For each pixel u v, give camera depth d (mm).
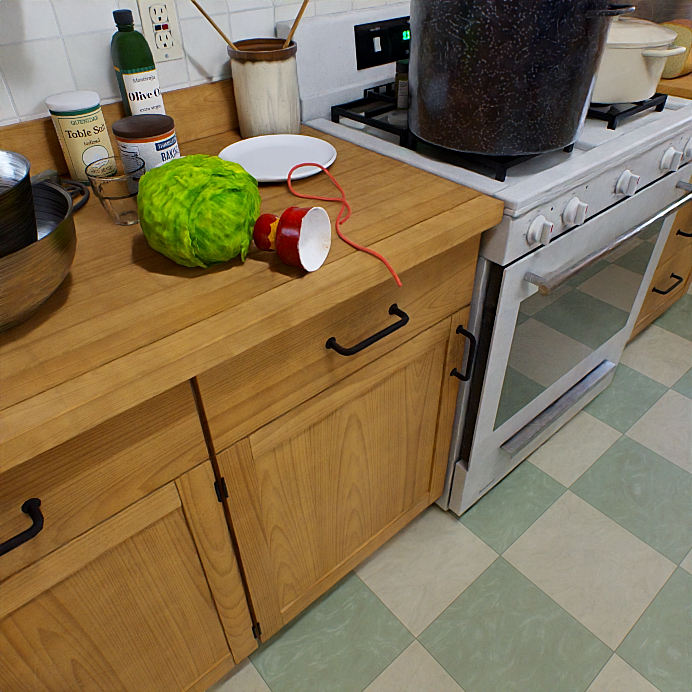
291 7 1183
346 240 808
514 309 1073
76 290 725
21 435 534
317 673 1201
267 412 814
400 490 1264
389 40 1304
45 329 660
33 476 604
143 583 821
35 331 657
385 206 904
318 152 1069
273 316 682
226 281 735
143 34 1020
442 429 1243
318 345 819
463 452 1326
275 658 1226
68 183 973
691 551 1407
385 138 1191
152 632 893
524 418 1406
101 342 638
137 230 853
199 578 909
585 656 1218
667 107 1314
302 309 710
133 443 675
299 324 771
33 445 548
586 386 1555
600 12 827
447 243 855
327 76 1236
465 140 966
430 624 1278
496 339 1082
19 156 645
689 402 1814
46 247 596
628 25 1159
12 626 693
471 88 911
